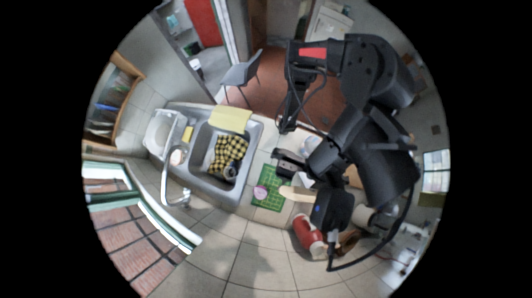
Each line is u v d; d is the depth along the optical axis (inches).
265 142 22.27
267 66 65.05
